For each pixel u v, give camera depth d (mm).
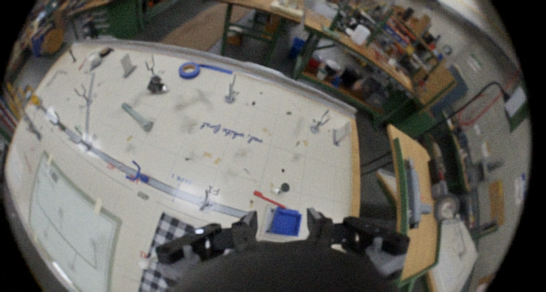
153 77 343
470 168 1363
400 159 340
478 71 1083
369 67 3156
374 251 60
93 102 315
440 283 172
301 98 520
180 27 2089
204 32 2131
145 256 219
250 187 351
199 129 380
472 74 1315
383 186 717
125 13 1302
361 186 1596
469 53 1237
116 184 262
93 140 277
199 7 2619
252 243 68
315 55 1814
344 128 448
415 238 258
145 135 333
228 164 362
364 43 1469
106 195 242
